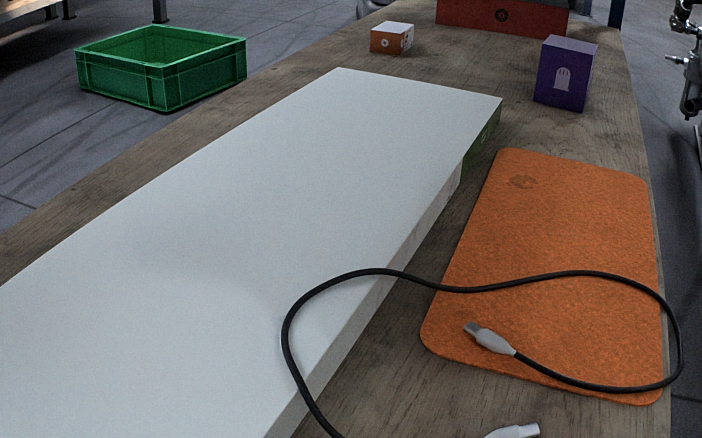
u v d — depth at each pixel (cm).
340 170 56.9
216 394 32.4
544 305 45.3
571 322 43.5
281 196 52.2
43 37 201.9
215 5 238.6
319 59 100.9
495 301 45.6
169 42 157.7
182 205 50.3
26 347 34.1
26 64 169.7
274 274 42.5
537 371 39.0
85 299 38.8
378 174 56.5
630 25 254.4
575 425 35.0
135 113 129.4
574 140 74.8
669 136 131.3
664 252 87.4
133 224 47.4
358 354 40.5
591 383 37.3
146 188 52.8
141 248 44.5
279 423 31.8
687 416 58.0
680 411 58.8
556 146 72.7
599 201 60.3
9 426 28.3
